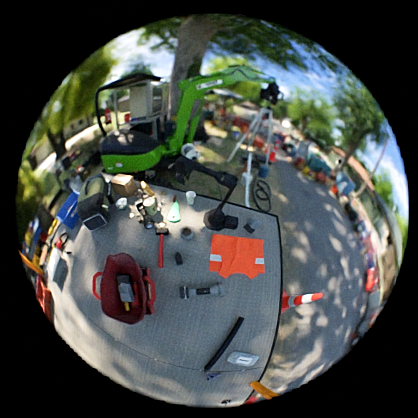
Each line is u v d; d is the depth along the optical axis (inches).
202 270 30.42
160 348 14.19
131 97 47.42
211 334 19.44
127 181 37.30
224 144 183.64
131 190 41.17
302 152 177.89
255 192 114.47
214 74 51.34
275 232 41.86
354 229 116.26
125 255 22.30
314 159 165.05
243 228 40.95
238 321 21.49
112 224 32.99
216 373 10.22
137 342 13.41
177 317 21.33
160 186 47.30
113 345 9.17
